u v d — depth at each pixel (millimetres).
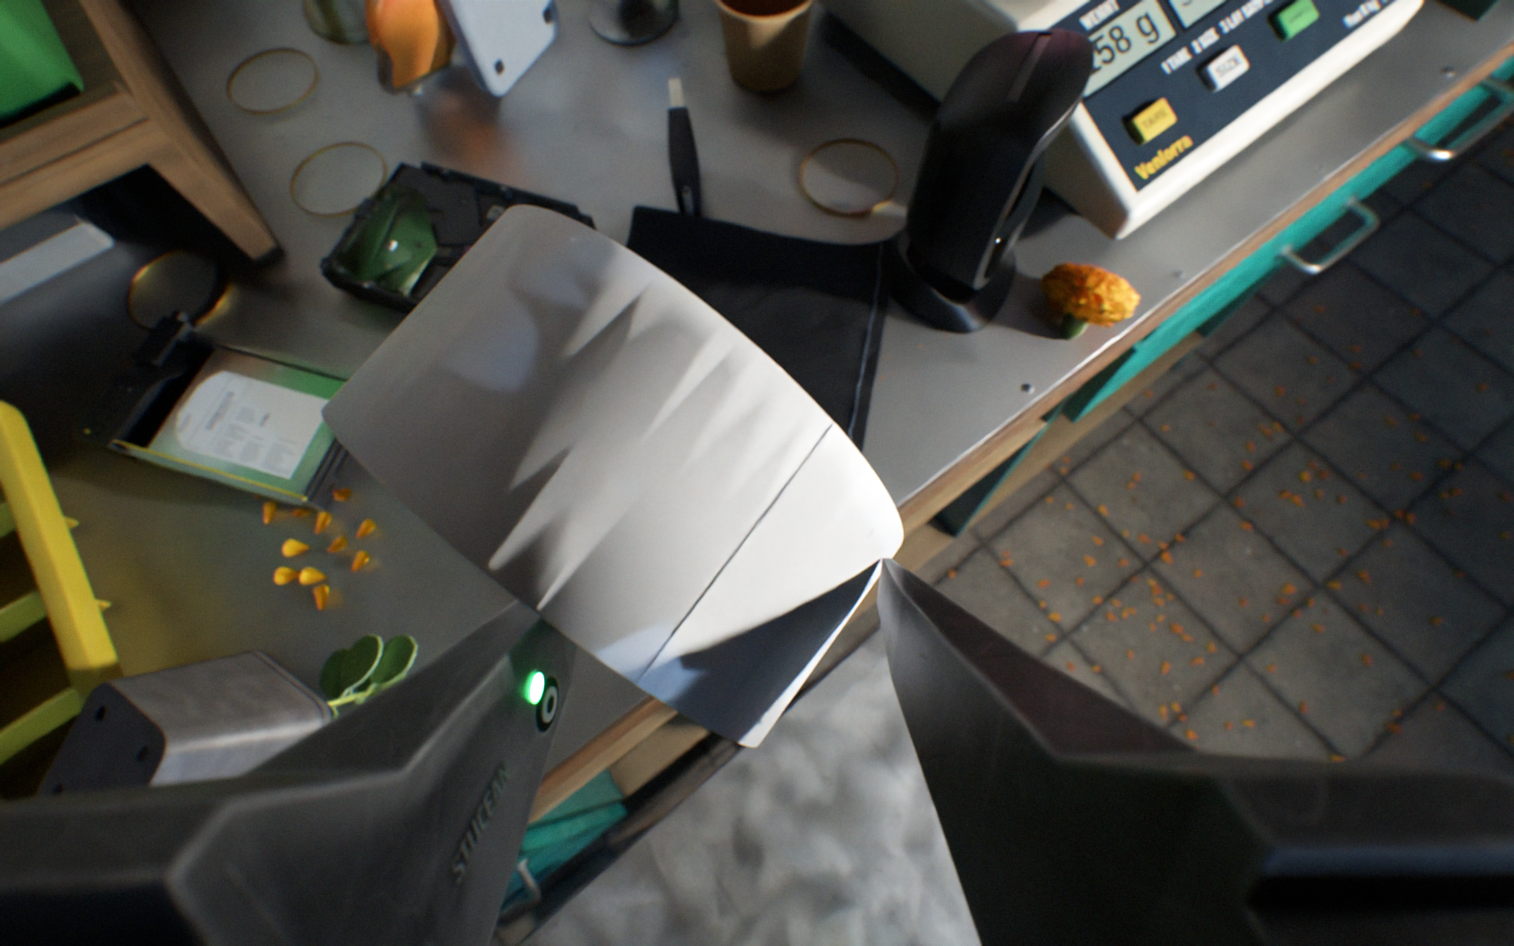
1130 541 1190
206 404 388
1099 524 1204
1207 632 1128
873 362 398
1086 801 66
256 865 51
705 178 460
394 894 69
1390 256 1384
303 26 533
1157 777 56
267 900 52
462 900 83
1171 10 396
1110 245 426
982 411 387
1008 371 396
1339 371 1294
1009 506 1223
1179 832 55
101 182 361
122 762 243
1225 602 1145
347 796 61
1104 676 1109
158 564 373
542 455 92
